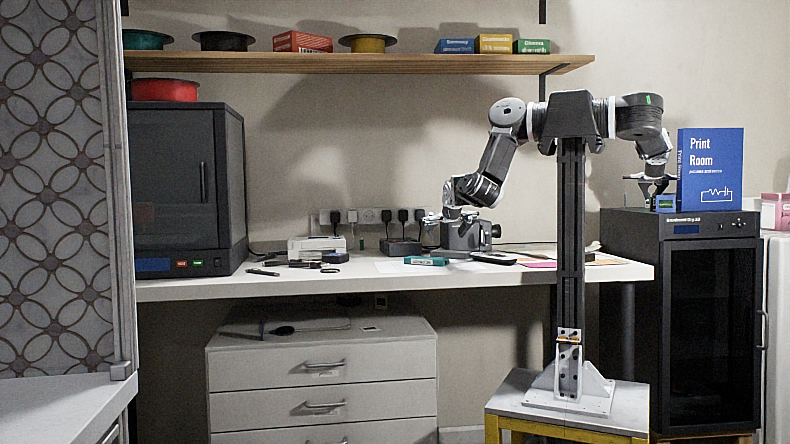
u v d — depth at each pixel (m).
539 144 1.438
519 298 2.181
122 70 0.695
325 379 1.549
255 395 1.528
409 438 1.591
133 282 0.712
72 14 0.684
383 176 2.082
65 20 0.683
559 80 2.144
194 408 2.050
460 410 2.179
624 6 2.157
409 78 2.071
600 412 1.355
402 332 1.630
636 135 1.395
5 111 0.681
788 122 2.275
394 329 1.664
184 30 1.961
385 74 2.059
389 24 2.049
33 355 0.703
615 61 2.167
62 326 0.705
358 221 2.045
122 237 0.689
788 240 1.632
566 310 1.465
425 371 1.584
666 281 1.604
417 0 2.056
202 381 2.047
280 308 1.960
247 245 1.897
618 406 1.413
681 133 1.688
